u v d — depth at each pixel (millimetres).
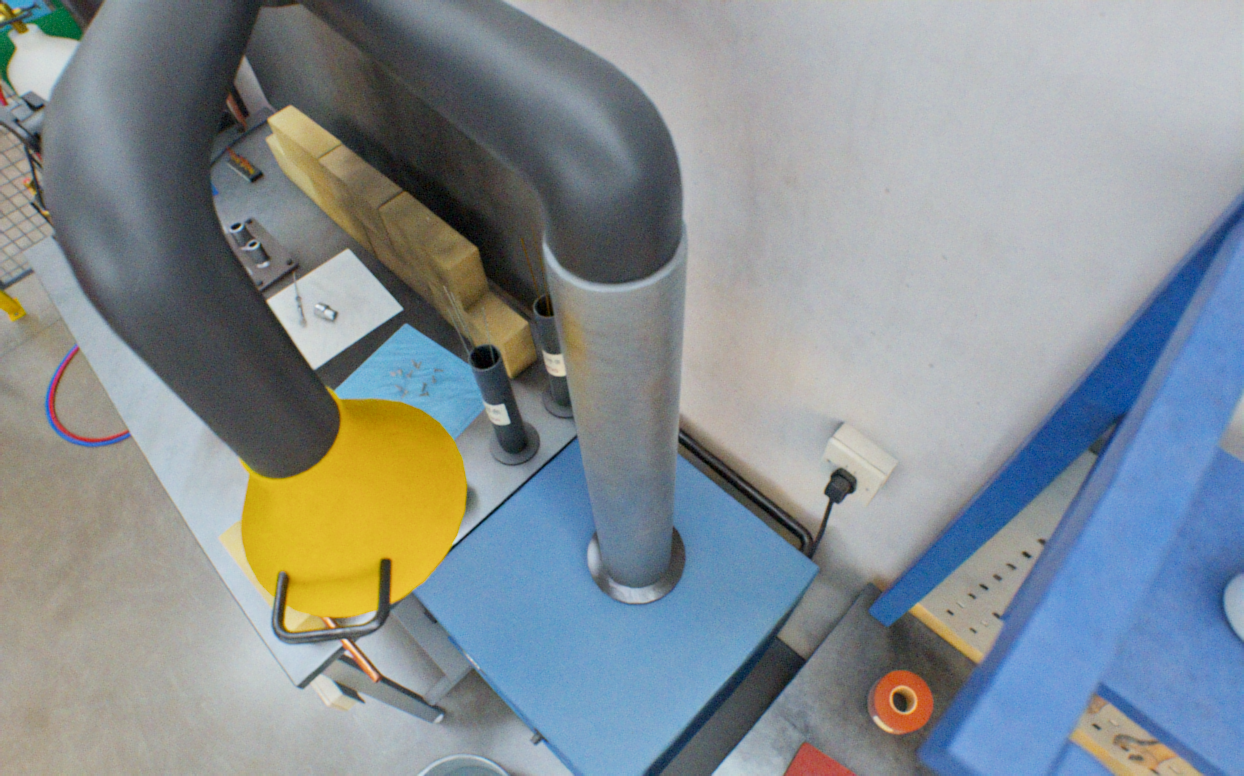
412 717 1734
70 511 2082
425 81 476
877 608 1013
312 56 1387
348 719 1732
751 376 987
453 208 1360
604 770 907
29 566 1981
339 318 1432
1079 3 395
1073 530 249
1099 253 491
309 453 543
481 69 432
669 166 428
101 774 1659
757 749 948
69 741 1704
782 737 955
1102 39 399
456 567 1074
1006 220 535
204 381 433
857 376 811
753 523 1095
